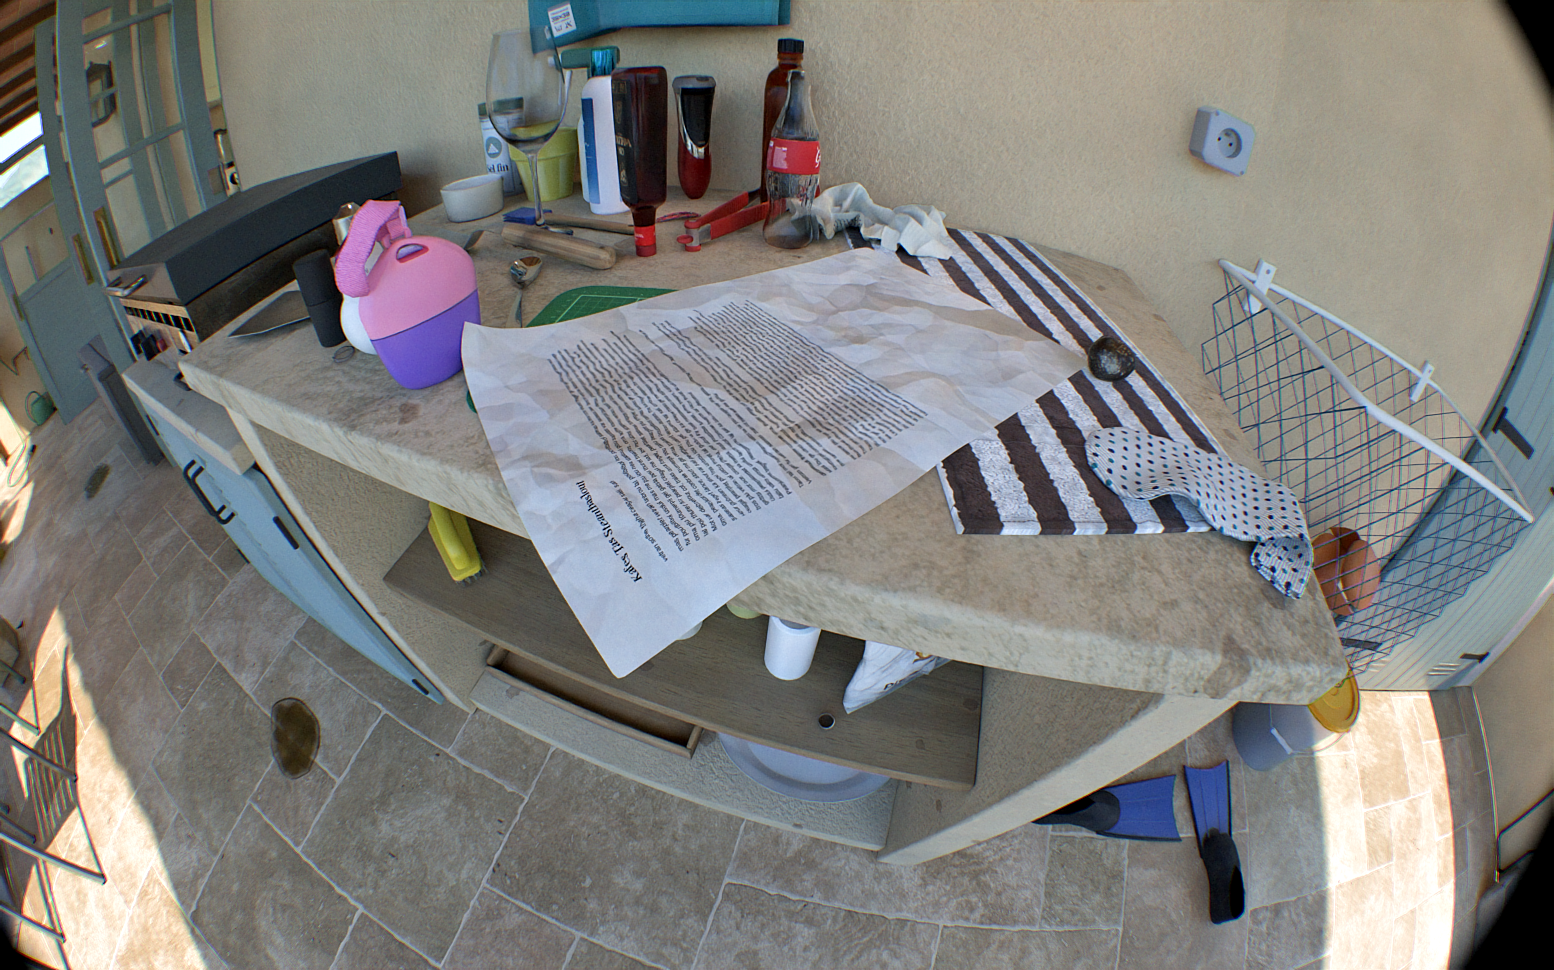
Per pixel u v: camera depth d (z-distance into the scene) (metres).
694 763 0.872
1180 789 0.783
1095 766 0.318
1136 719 0.265
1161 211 0.506
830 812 0.804
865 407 0.295
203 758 0.689
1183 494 0.217
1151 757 0.291
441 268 0.271
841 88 0.559
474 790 0.830
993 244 0.555
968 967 0.591
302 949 0.462
